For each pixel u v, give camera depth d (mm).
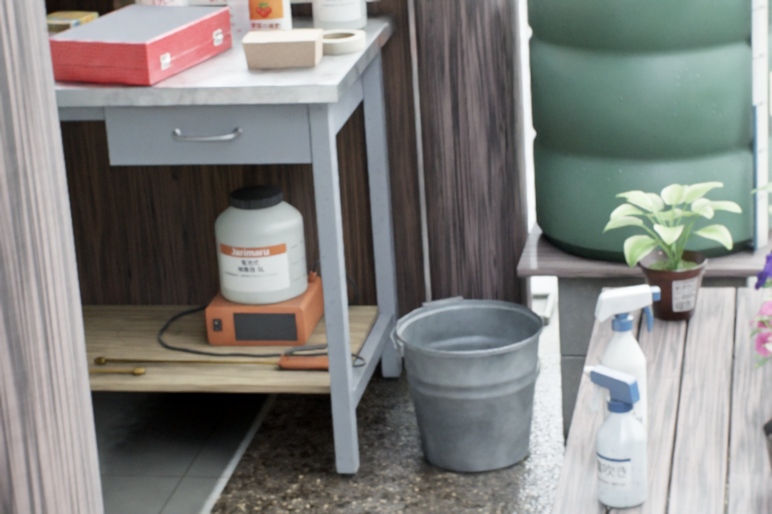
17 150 1461
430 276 4510
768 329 3499
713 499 2879
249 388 4138
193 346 4366
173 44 3934
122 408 4546
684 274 3514
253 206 4282
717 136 3957
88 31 3979
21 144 1465
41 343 1510
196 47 4015
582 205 4054
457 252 4413
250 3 4067
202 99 3851
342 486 4076
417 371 4059
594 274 4047
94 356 4347
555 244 4187
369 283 4601
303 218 4578
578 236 4086
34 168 1485
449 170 4354
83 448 1587
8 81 1444
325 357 4174
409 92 4432
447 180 4364
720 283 4051
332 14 4181
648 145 3948
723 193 4001
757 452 3021
